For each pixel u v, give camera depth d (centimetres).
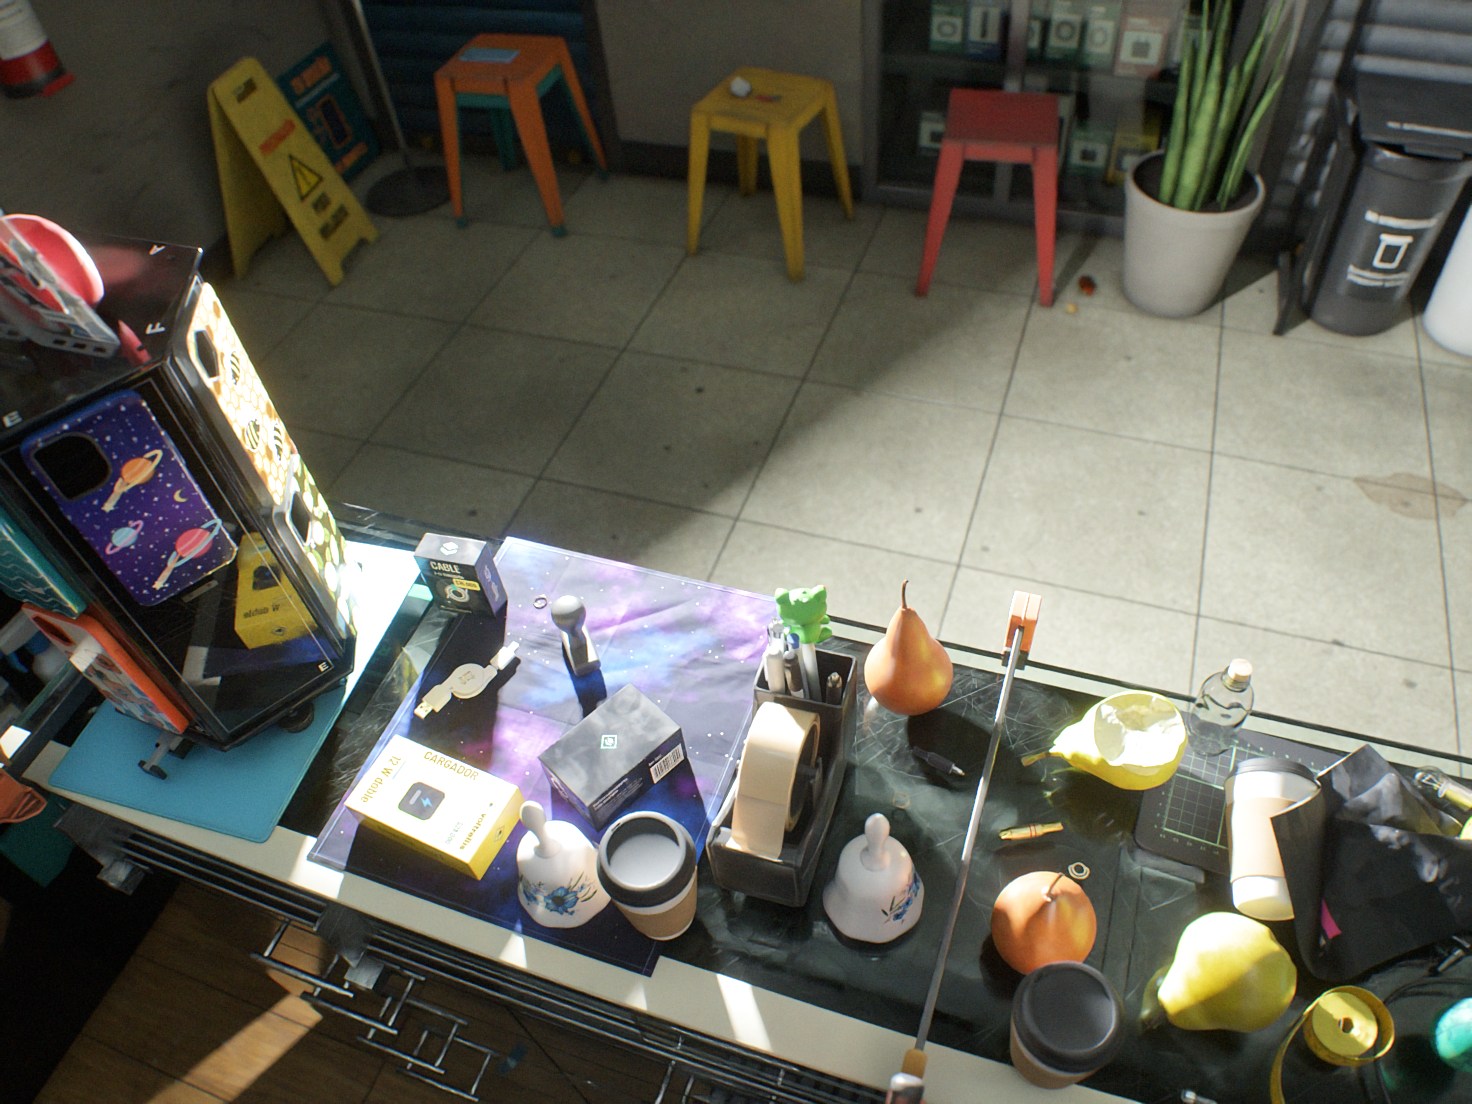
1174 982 67.1
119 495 64.7
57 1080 164.0
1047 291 278.3
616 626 93.8
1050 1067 59.0
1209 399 254.0
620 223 321.8
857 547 229.9
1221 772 80.4
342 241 312.5
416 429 264.8
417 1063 120.2
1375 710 194.7
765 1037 70.0
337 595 85.6
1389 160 229.3
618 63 311.4
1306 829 70.9
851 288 292.0
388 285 308.7
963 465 244.2
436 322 294.5
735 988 72.4
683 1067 86.3
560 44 301.3
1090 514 231.9
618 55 309.3
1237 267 289.0
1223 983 63.9
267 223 321.5
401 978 98.2
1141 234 261.1
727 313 287.9
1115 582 219.1
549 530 238.9
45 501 62.7
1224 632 208.9
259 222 316.7
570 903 74.3
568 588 97.0
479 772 81.2
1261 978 63.4
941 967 69.2
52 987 161.9
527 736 86.9
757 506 239.7
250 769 86.0
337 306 303.5
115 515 65.2
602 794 77.9
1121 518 230.6
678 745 82.4
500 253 315.5
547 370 276.7
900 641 80.9
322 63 332.8
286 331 297.2
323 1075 163.2
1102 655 207.4
